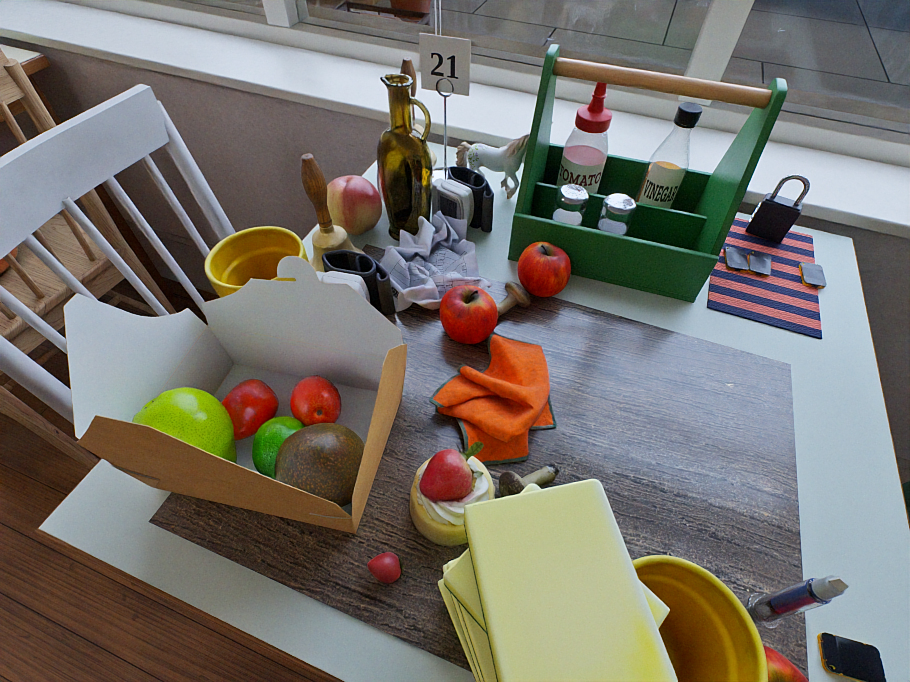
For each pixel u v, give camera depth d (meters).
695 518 0.445
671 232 0.657
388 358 0.347
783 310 0.613
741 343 0.581
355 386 0.524
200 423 0.396
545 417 0.505
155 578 0.405
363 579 0.406
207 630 1.018
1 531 1.133
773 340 0.585
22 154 0.560
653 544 0.430
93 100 1.147
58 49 1.066
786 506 0.454
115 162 0.664
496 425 0.465
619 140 0.818
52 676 0.963
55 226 1.127
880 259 0.758
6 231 0.560
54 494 1.190
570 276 0.646
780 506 0.454
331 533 0.429
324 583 0.404
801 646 0.384
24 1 1.155
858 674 0.370
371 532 0.430
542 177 0.735
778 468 0.478
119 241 1.078
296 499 0.363
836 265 0.673
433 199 0.682
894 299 0.797
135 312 1.565
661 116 0.869
